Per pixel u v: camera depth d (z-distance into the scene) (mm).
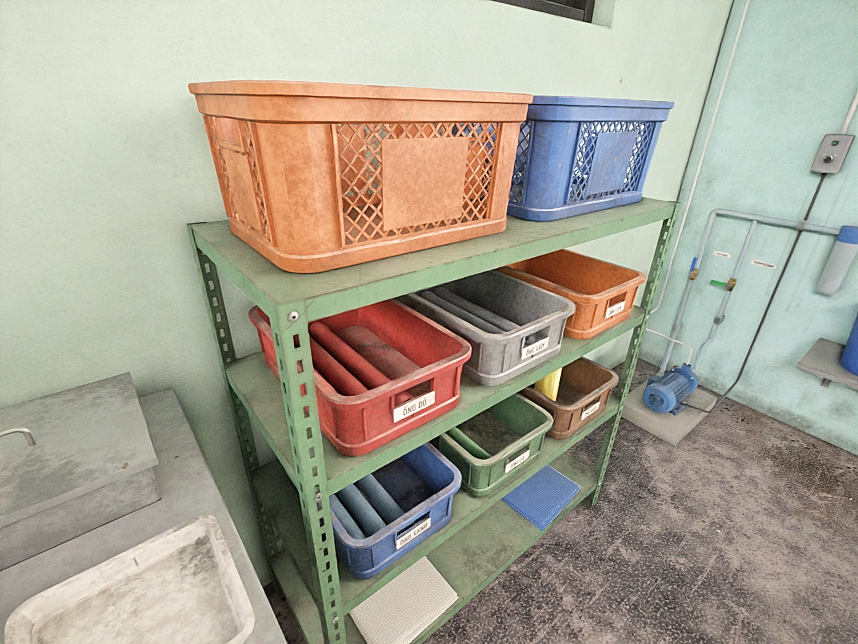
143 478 626
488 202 771
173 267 853
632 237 2072
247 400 850
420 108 597
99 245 764
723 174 2044
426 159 646
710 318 2262
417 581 1228
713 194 2099
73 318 780
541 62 1276
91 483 574
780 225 1928
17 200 677
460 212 735
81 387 758
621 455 1897
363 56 937
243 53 795
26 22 616
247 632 472
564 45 1311
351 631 1114
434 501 897
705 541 1528
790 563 1462
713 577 1411
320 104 509
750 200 1989
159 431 794
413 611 1153
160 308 865
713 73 1972
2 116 634
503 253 744
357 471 712
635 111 938
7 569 558
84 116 690
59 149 686
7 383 754
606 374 1367
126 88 710
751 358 2163
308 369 570
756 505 1674
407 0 953
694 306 2308
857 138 1670
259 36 801
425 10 988
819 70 1701
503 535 1374
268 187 560
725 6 1829
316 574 757
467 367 935
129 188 762
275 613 1278
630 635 1249
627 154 1001
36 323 749
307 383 577
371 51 944
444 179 684
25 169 670
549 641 1230
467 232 764
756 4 1792
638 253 2180
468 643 1220
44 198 696
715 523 1596
